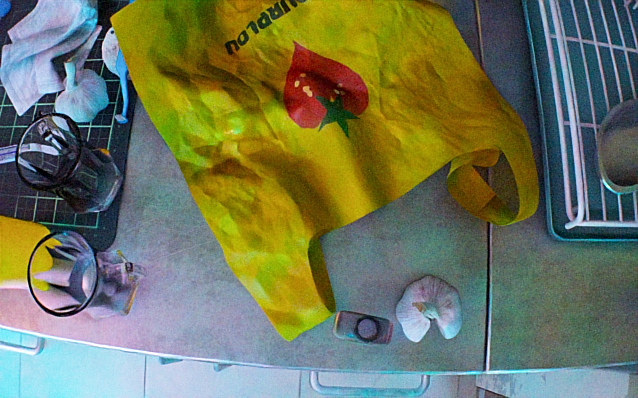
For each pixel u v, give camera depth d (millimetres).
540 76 504
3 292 462
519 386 939
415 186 481
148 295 461
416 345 447
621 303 449
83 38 517
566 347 442
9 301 460
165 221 477
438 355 444
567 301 452
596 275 457
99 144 493
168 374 1264
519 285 457
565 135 488
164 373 1264
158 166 489
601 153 415
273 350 449
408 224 472
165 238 473
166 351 449
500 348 444
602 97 498
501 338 446
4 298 461
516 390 952
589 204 471
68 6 503
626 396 546
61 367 1266
